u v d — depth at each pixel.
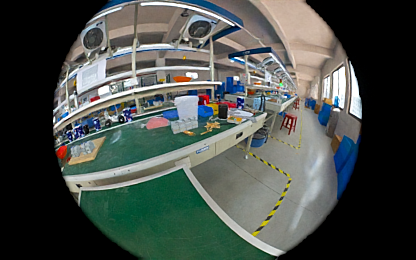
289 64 4.812
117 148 0.372
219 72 12.302
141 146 0.424
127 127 0.655
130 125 0.697
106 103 0.675
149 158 0.347
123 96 0.809
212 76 1.469
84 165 0.140
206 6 0.398
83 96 3.190
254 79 18.689
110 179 0.222
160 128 0.639
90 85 0.446
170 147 0.434
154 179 0.250
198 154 0.511
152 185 0.225
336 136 0.605
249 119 0.745
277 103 1.526
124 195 0.151
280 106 1.484
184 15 0.968
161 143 0.463
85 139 0.351
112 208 0.079
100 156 0.267
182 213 0.153
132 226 0.064
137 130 0.604
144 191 0.195
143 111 1.172
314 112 3.503
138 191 0.188
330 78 1.225
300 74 6.339
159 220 0.118
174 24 1.463
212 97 1.606
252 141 1.344
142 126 0.675
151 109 1.248
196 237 0.088
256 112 0.918
